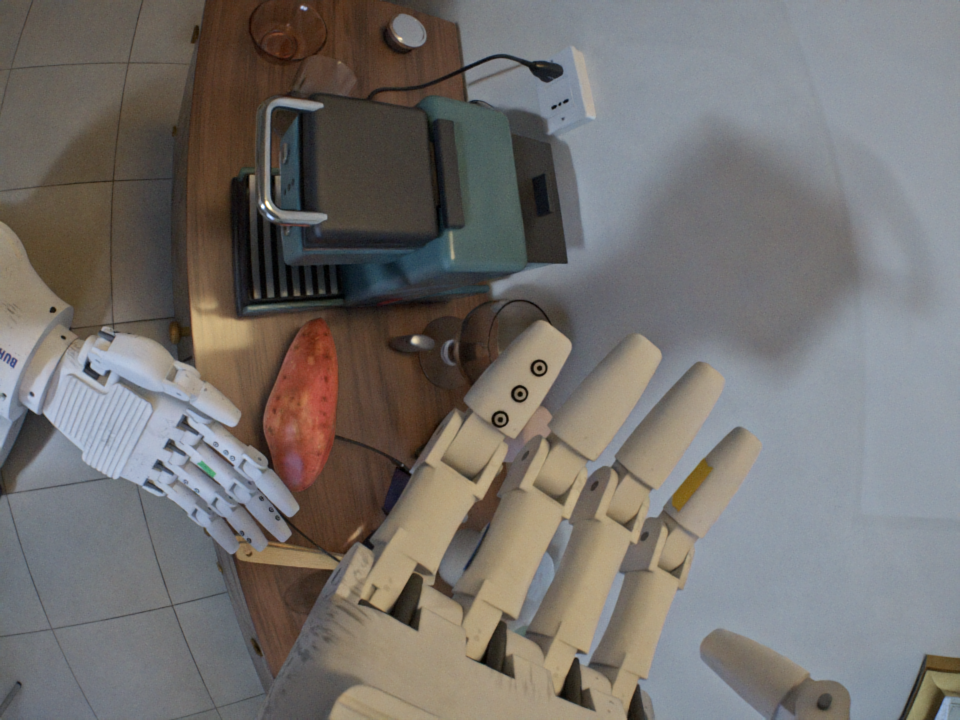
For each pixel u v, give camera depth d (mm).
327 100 308
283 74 536
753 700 71
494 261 414
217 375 490
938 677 246
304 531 545
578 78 552
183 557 1064
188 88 628
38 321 176
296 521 540
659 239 530
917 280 306
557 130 599
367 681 52
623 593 103
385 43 637
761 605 452
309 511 552
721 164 451
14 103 735
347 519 584
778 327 429
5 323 158
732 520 486
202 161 475
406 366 652
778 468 439
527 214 474
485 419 96
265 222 478
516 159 469
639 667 88
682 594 542
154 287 1062
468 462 97
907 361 322
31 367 176
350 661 54
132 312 1022
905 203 303
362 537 595
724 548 494
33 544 785
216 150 485
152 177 1045
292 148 342
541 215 480
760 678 72
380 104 338
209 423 248
